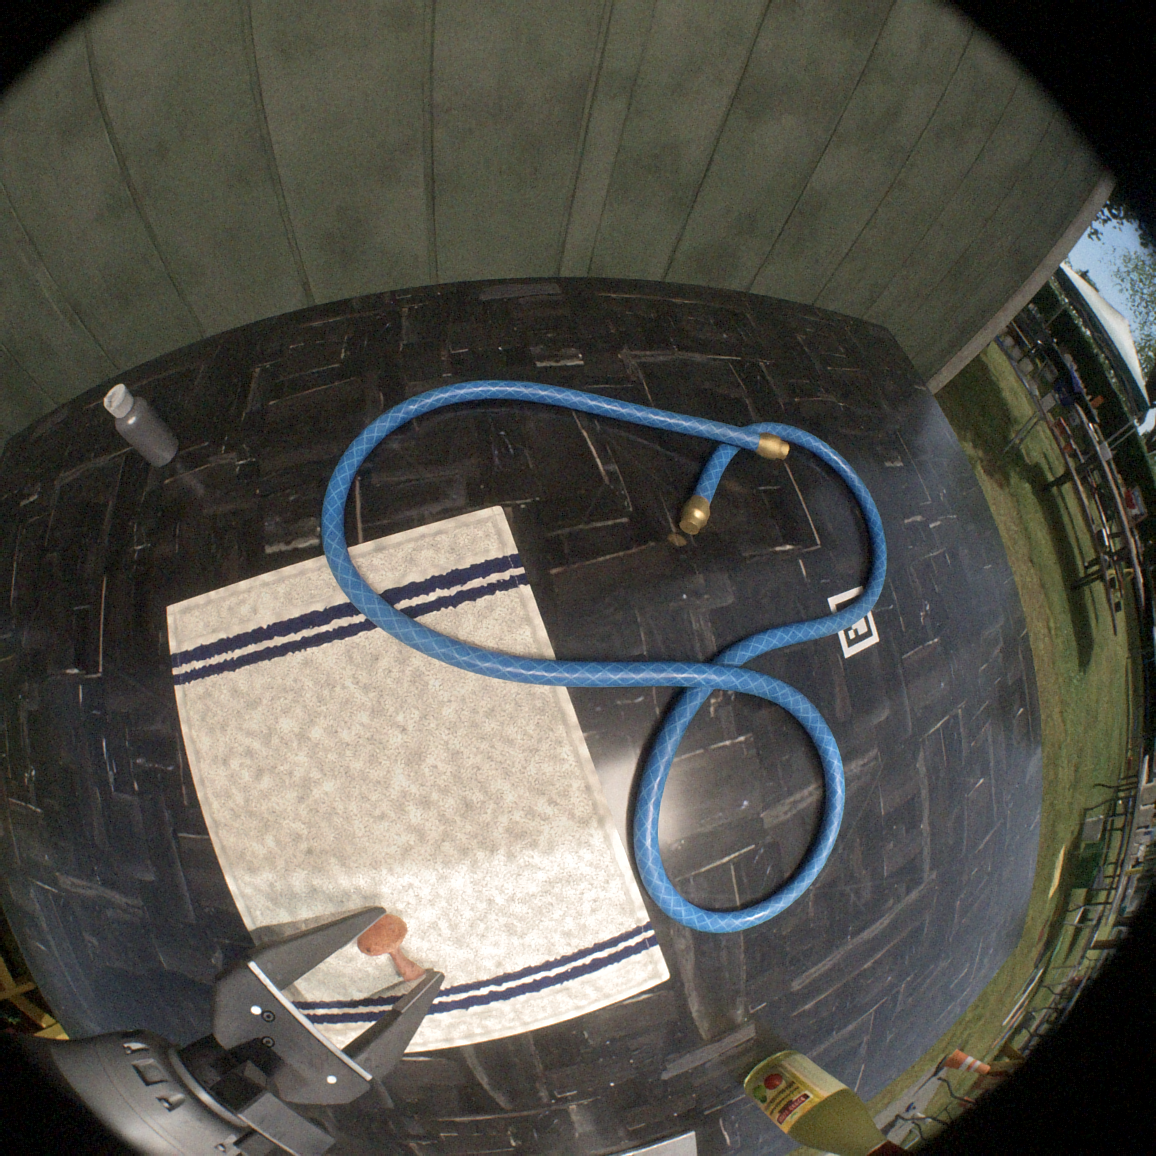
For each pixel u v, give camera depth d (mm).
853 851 258
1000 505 1526
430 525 318
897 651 327
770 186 442
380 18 167
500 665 272
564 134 373
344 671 276
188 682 256
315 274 506
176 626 269
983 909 212
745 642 299
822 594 338
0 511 271
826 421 416
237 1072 58
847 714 302
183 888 201
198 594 284
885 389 470
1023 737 304
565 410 371
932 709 309
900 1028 154
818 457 393
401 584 301
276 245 434
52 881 155
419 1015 163
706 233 549
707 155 402
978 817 265
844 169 373
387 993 195
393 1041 139
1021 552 1440
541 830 254
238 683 263
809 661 315
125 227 279
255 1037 93
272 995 121
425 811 251
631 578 324
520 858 246
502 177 430
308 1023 123
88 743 223
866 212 449
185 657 262
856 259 569
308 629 283
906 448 431
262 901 209
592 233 544
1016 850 240
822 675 312
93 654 250
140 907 181
